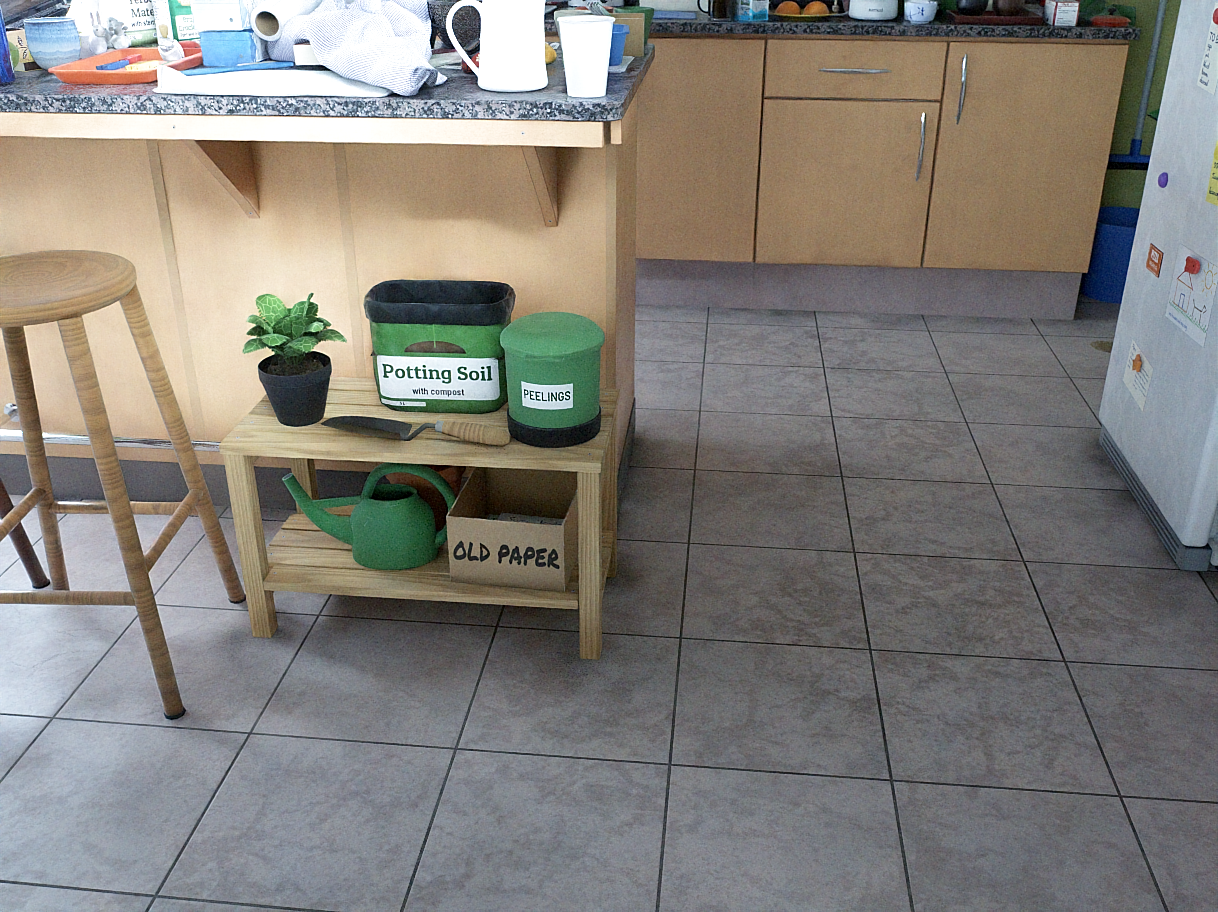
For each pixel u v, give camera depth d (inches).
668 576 87.62
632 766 68.67
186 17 93.05
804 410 115.36
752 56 127.91
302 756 69.46
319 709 73.45
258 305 74.16
